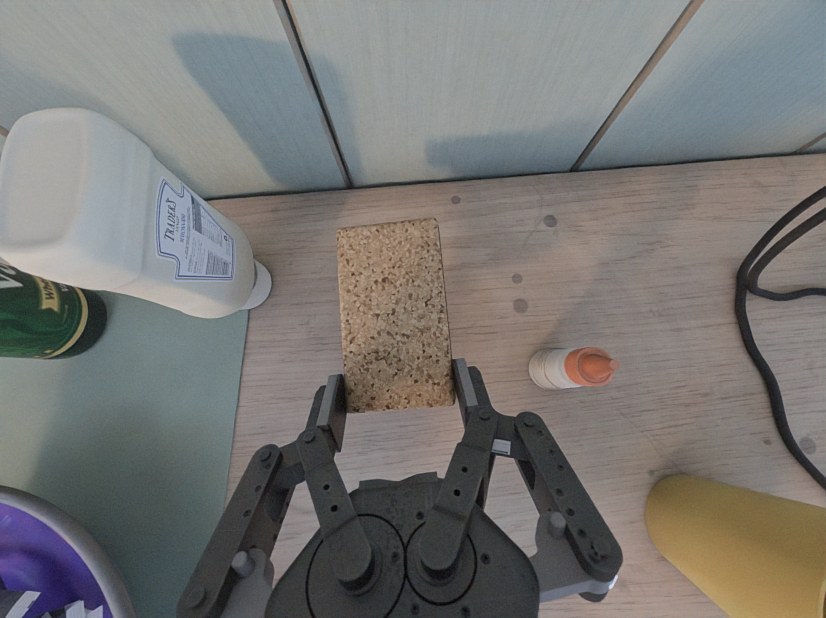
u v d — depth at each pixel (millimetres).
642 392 242
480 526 107
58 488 231
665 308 255
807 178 278
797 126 256
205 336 254
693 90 213
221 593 100
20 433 240
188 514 227
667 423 237
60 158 123
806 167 281
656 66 194
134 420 241
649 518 217
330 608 93
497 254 267
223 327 255
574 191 279
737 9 165
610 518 224
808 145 283
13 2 139
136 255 136
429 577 96
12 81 173
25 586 202
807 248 265
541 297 259
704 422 237
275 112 205
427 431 238
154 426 240
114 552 222
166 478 232
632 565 218
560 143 254
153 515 227
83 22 148
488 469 142
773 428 235
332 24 157
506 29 166
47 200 119
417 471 232
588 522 103
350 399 178
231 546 110
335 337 254
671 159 285
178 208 164
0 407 244
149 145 223
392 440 237
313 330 256
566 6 158
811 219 188
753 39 182
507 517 225
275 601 96
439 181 291
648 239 268
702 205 274
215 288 191
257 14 151
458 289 261
